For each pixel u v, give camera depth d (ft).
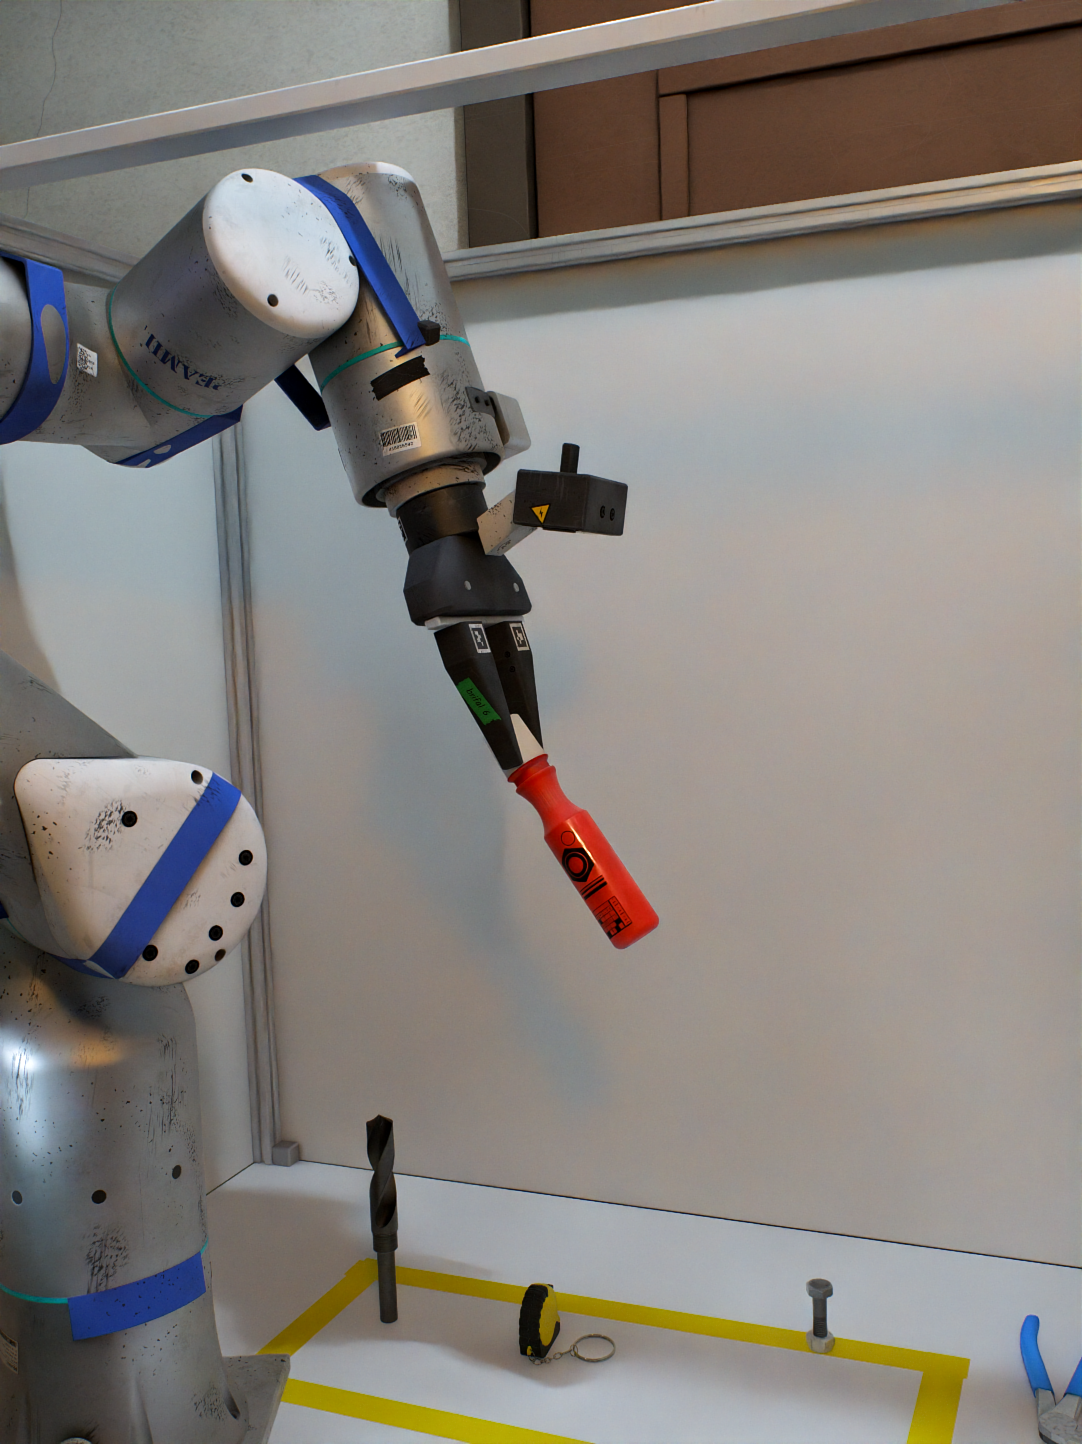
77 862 2.270
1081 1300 3.284
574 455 2.690
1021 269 3.267
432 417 2.706
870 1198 3.622
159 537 3.862
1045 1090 3.429
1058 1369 3.000
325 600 4.065
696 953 3.738
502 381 3.789
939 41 3.632
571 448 2.677
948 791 3.447
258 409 4.088
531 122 4.098
